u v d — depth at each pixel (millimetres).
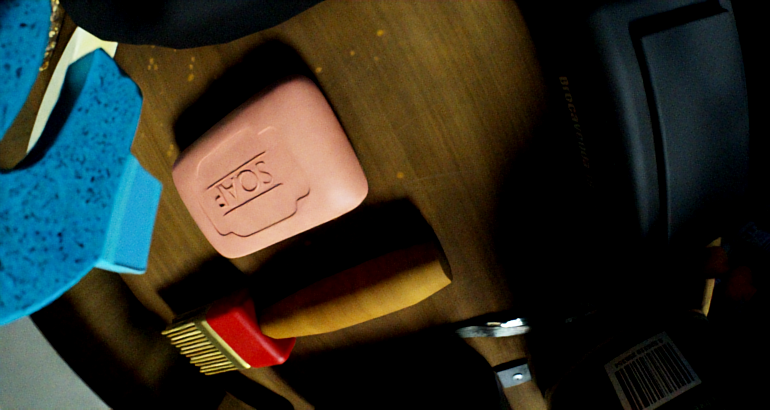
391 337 173
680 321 115
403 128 124
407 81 116
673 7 51
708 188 65
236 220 122
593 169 100
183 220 162
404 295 122
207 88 127
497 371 171
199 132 137
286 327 145
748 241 372
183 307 198
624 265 95
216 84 126
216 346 166
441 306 158
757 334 54
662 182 70
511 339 163
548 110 111
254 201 116
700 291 132
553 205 127
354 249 151
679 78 56
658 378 97
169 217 163
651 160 70
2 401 68
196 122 135
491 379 161
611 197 92
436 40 108
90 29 78
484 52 107
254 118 103
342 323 137
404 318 165
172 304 200
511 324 156
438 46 109
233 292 165
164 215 163
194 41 99
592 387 127
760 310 55
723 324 474
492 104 115
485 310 156
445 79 114
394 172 132
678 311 122
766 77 513
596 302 145
